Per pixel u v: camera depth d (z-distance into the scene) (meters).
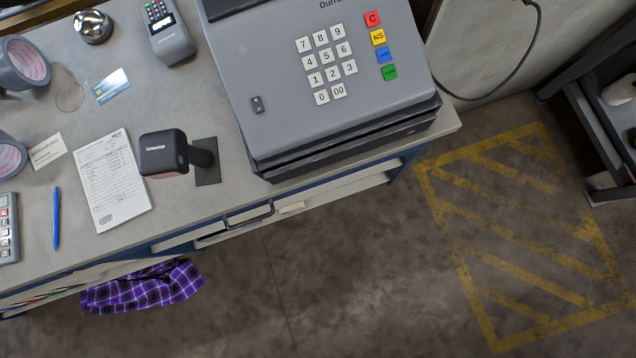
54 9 1.788
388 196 1.578
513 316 1.427
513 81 1.392
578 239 1.460
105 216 0.681
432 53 0.872
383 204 1.573
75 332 1.599
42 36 0.794
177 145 0.503
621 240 1.443
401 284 1.496
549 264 1.453
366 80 0.536
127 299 1.575
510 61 1.139
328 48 0.527
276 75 0.534
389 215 1.560
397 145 0.658
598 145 1.352
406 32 0.529
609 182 1.493
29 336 1.618
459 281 1.475
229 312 1.547
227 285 1.572
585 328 1.392
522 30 0.925
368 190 1.592
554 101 1.587
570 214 1.483
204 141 0.696
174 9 0.736
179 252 1.357
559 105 1.581
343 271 1.532
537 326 1.411
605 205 1.476
